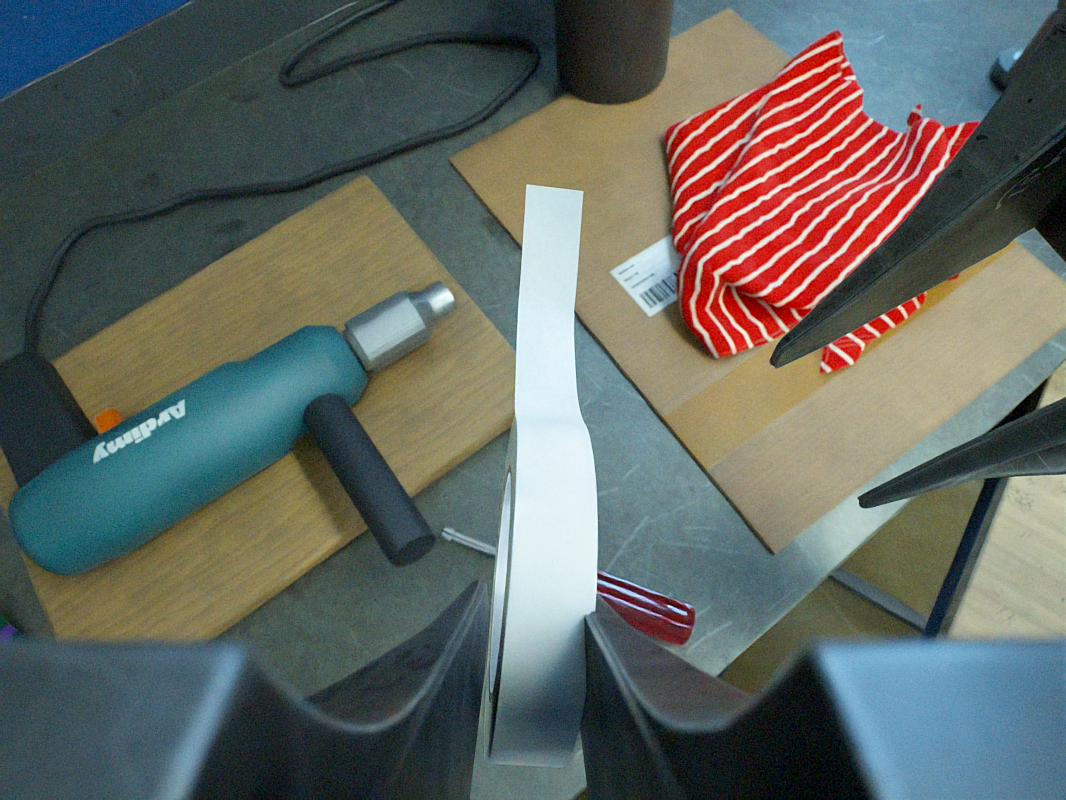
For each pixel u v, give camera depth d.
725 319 0.476
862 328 0.469
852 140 0.545
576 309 0.496
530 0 0.644
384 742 0.057
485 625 0.135
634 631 0.099
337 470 0.381
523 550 0.113
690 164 0.521
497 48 0.619
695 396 0.463
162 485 0.374
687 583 0.417
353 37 0.635
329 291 0.496
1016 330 0.471
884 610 1.095
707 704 0.068
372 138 0.581
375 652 0.410
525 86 0.597
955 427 0.449
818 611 1.207
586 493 0.120
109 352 0.484
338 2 0.647
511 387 0.457
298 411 0.404
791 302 0.467
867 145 0.542
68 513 0.359
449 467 0.445
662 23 0.523
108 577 0.417
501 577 0.171
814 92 0.554
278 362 0.401
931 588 1.213
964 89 0.571
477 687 0.121
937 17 0.608
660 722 0.061
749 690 1.161
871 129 0.549
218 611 0.406
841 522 0.427
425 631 0.099
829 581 1.228
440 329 0.478
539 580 0.112
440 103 0.594
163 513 0.382
